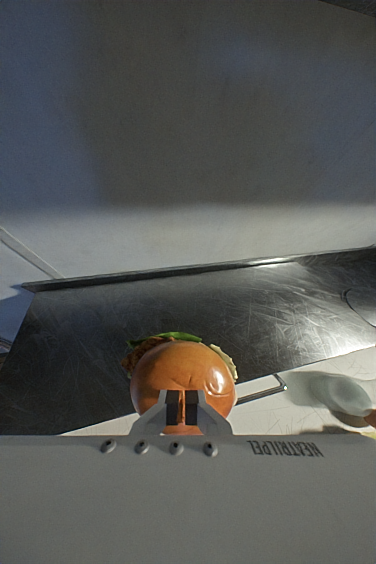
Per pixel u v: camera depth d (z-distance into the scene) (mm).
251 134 231
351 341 388
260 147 249
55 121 181
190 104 191
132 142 211
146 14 137
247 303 448
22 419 255
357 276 665
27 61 145
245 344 365
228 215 361
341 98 215
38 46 140
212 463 62
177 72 168
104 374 306
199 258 497
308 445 70
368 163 314
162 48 153
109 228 327
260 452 67
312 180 323
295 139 248
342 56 181
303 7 149
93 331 363
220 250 481
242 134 228
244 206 347
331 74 192
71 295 428
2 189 229
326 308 454
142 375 144
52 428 250
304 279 535
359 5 145
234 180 289
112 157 222
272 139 242
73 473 58
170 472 59
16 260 353
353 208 431
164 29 145
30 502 50
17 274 394
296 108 215
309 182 326
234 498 52
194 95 185
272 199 346
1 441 71
